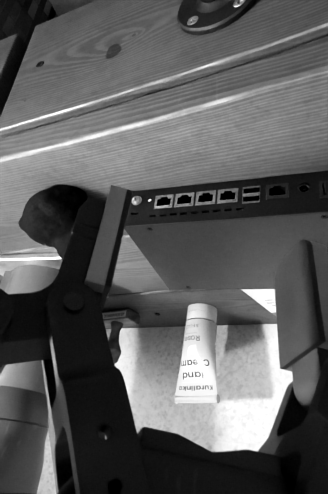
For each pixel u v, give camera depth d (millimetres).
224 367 629
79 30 412
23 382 469
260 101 281
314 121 291
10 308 98
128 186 379
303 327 127
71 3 786
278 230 341
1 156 373
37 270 528
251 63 289
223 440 583
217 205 345
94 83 357
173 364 667
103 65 364
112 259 114
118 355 630
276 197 331
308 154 317
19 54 468
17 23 794
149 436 92
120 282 568
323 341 118
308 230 336
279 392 581
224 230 351
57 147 347
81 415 84
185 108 297
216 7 320
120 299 620
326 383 109
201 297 576
